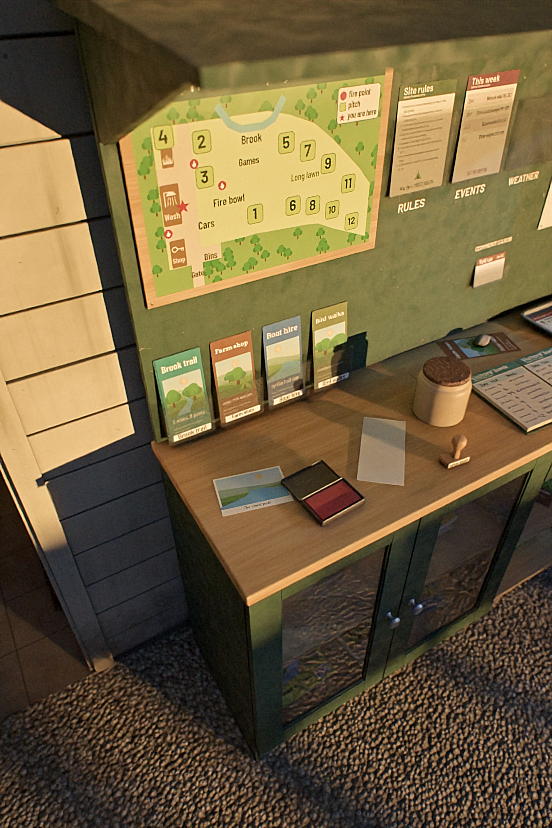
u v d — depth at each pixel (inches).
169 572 67.52
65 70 34.59
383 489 47.40
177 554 62.79
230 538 43.66
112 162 36.46
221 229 42.63
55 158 36.98
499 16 25.83
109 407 49.99
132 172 37.12
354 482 48.01
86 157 37.87
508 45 23.48
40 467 49.86
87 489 54.03
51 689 69.52
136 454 54.68
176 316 45.27
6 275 39.50
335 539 43.55
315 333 53.59
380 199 49.07
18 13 32.00
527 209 59.62
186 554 57.67
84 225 40.28
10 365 43.37
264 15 23.92
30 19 32.41
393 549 49.01
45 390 45.91
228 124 38.52
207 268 43.88
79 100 35.84
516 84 49.48
